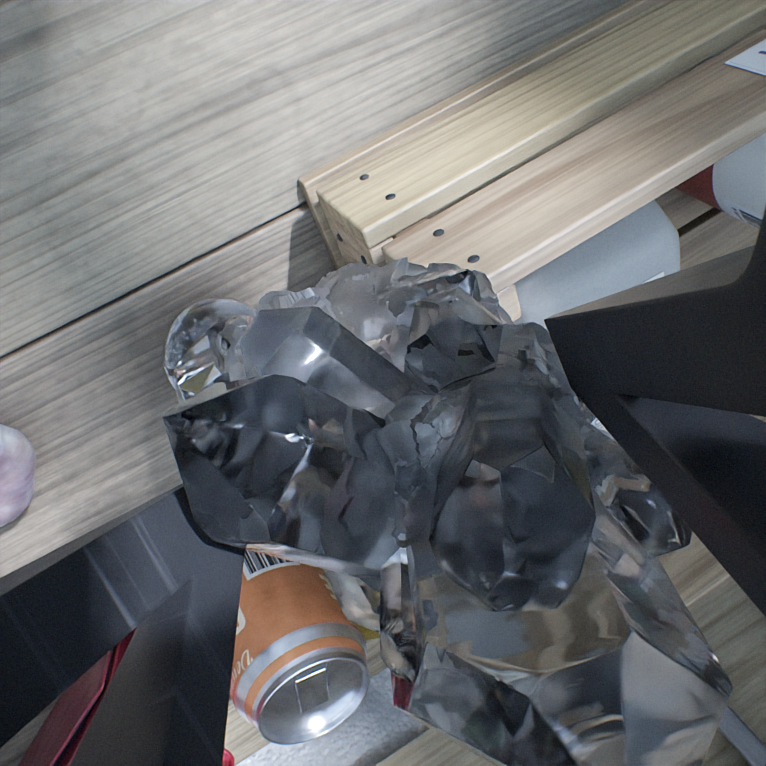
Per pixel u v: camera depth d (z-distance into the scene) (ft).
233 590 0.333
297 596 1.241
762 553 0.221
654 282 0.266
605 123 1.023
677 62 1.101
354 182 1.101
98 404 1.218
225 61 1.049
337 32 1.097
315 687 1.202
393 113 1.197
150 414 1.269
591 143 0.999
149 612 0.272
